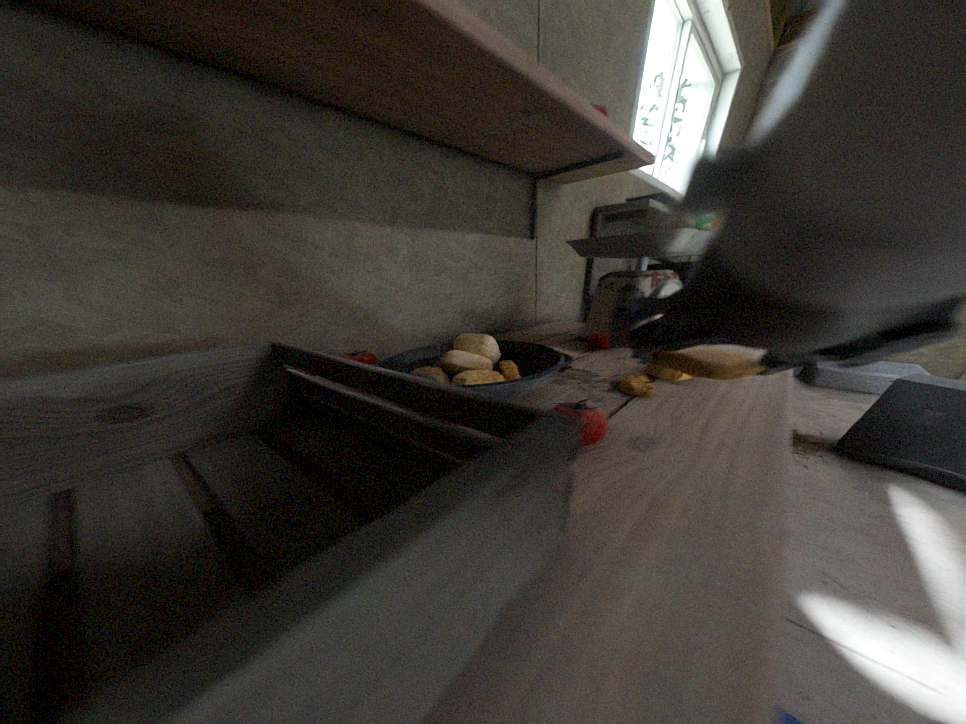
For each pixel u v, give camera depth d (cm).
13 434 22.1
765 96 187.5
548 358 44.2
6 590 16.8
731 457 28.0
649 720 11.8
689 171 7.8
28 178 29.8
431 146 56.8
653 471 26.3
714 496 23.2
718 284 10.2
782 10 169.7
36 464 23.4
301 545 19.1
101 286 35.5
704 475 25.6
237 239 42.4
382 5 27.9
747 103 180.1
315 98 41.8
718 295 10.5
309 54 33.7
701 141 168.9
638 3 82.0
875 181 5.1
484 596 12.2
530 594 16.5
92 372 23.8
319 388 31.2
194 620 15.1
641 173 118.3
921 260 6.0
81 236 33.3
